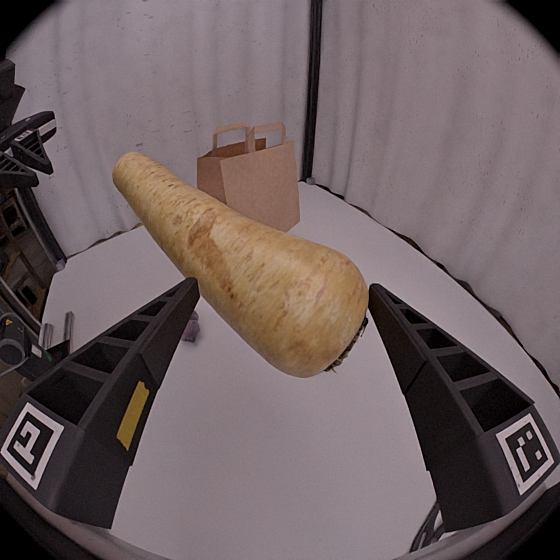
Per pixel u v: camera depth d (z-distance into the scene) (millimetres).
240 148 547
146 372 57
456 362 57
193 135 603
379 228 690
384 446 265
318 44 502
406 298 480
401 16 243
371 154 640
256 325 87
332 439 281
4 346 159
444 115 371
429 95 367
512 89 168
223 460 255
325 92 649
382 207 680
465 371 54
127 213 644
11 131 70
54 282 495
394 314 78
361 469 243
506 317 414
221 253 97
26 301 1131
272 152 463
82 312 423
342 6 338
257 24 410
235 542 159
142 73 377
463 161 385
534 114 160
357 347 395
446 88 318
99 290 477
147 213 115
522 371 306
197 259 101
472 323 421
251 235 99
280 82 610
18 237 2282
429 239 577
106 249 602
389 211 661
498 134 269
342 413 310
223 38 413
